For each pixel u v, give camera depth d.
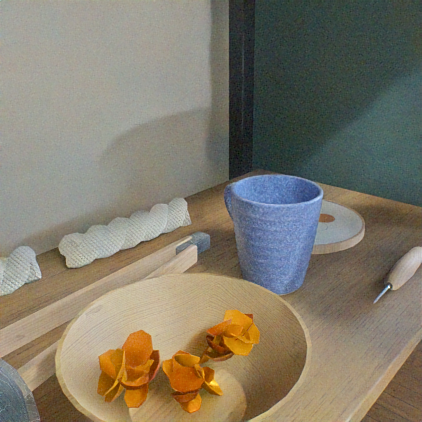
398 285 0.462
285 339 0.334
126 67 0.693
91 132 0.674
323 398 0.341
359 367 0.371
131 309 0.373
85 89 0.650
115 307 0.366
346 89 0.774
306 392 0.347
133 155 0.743
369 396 0.346
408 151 0.734
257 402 0.318
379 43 0.717
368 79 0.744
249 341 0.329
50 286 0.491
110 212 0.736
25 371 0.343
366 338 0.404
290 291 0.466
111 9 0.651
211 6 0.792
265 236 0.431
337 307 0.447
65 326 0.426
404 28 0.686
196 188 0.875
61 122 0.635
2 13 0.545
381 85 0.733
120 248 0.561
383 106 0.740
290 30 0.812
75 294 0.436
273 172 0.838
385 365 0.372
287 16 0.809
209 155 0.881
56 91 0.619
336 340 0.402
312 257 0.541
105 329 0.353
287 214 0.418
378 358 0.380
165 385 0.353
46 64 0.600
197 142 0.847
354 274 0.504
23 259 0.481
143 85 0.724
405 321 0.425
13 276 0.466
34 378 0.351
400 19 0.686
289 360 0.315
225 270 0.516
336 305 0.451
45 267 0.529
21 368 0.345
